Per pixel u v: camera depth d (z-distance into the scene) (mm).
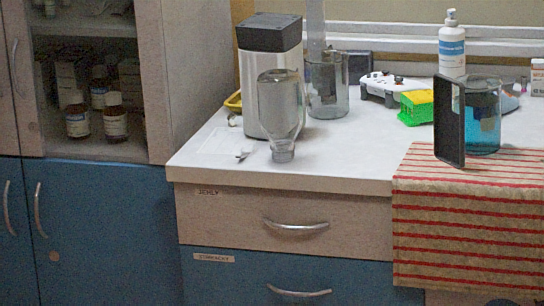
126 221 2930
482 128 2580
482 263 2537
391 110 2886
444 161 2585
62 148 2957
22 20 2826
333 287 2688
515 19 2962
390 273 2639
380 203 2591
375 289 2661
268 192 2653
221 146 2743
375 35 3079
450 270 2563
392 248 2618
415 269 2583
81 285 3026
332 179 2577
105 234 2958
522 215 2479
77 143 2981
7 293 3095
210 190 2689
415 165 2585
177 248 2917
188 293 2793
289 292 2684
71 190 2943
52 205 2971
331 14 3083
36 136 2919
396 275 2599
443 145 2594
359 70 3032
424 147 2668
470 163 2579
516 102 2844
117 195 2913
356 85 3049
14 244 3039
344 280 2675
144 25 2747
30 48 2852
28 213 3003
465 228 2523
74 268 3015
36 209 2948
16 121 2926
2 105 2916
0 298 3106
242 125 2850
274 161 2654
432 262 2568
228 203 2688
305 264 2687
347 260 2656
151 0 2722
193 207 2715
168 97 2808
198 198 2704
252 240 2703
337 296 2692
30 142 2929
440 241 2548
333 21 3082
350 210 2615
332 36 3090
